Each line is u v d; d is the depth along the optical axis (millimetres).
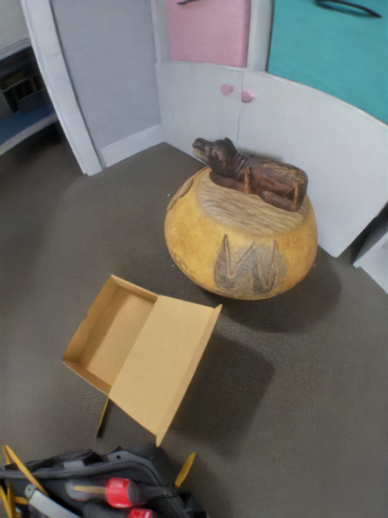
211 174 367
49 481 158
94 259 539
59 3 185
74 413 329
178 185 686
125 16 338
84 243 570
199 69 437
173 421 333
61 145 974
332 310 440
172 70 504
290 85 306
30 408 319
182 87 536
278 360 391
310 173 421
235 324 440
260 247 311
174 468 271
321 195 432
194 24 339
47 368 380
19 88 1269
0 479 119
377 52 136
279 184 308
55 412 324
